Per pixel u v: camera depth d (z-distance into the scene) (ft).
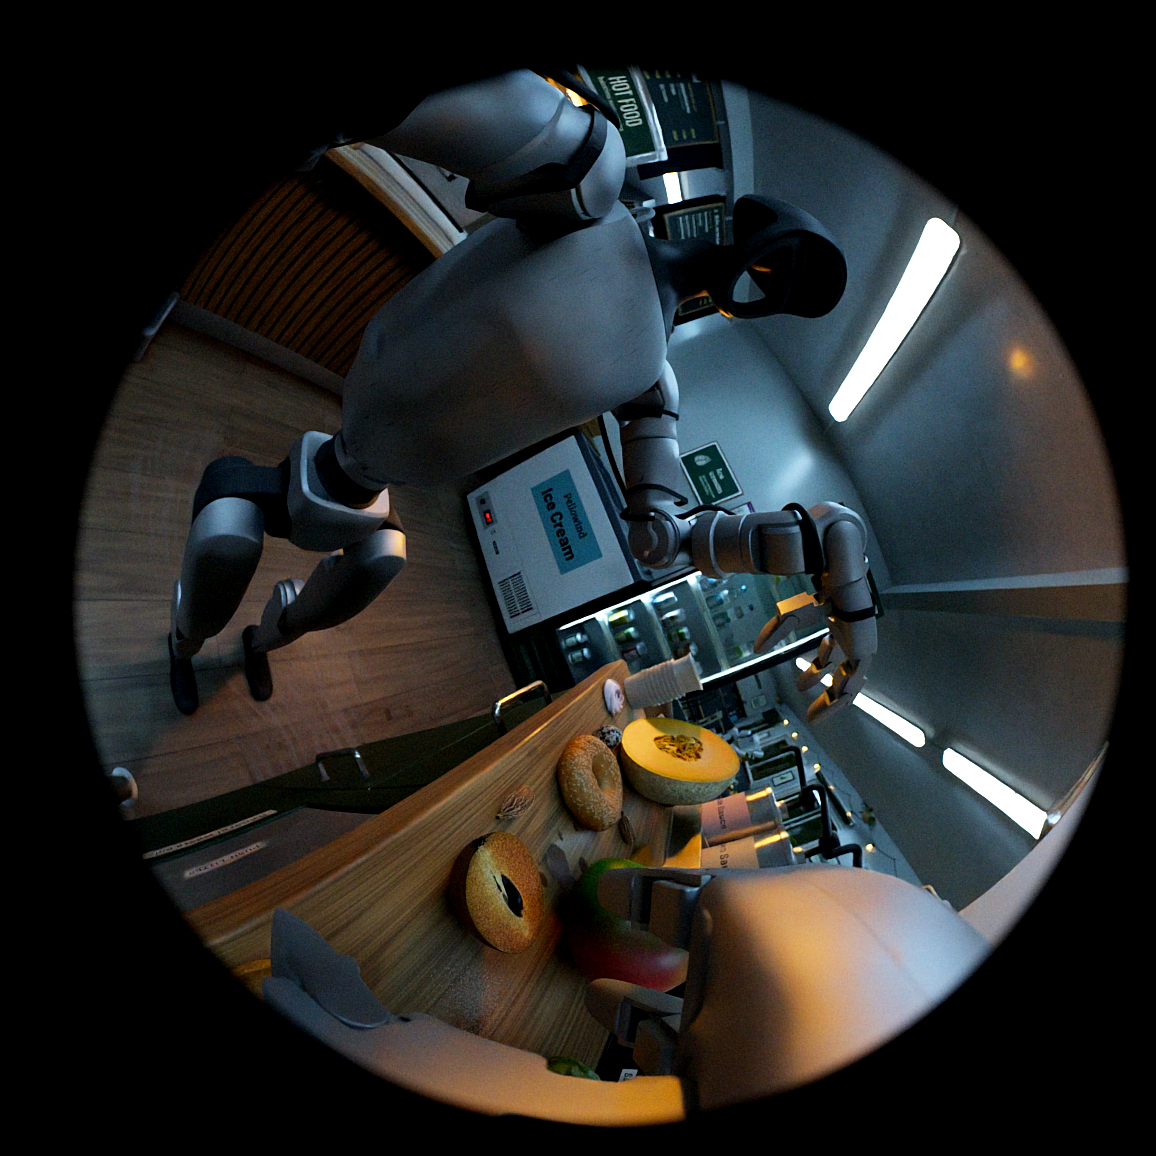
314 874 0.228
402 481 0.958
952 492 3.270
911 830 6.170
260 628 1.753
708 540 1.026
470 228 2.294
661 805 1.483
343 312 2.501
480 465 1.054
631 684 1.672
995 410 1.780
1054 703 1.536
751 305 0.745
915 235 1.160
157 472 1.075
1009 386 1.363
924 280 1.533
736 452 7.071
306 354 2.708
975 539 3.055
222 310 1.190
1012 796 2.074
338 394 3.712
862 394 4.363
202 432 1.568
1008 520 2.241
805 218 0.414
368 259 2.013
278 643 1.705
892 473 4.692
